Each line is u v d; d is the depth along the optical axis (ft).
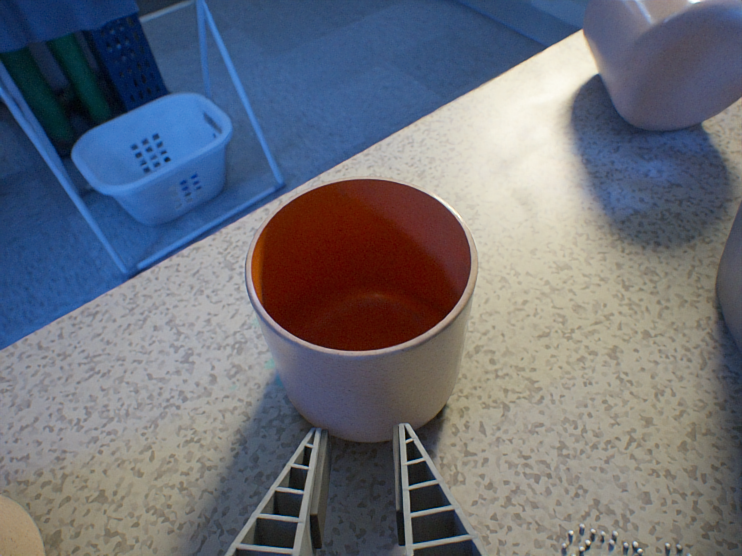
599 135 1.112
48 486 0.735
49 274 4.843
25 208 5.368
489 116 1.167
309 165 5.556
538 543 0.664
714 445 0.726
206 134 5.384
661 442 0.731
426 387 0.630
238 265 0.951
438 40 6.856
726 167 1.038
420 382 0.609
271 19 7.369
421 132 1.146
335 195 0.702
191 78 6.607
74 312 0.907
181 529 0.694
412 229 0.736
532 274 0.909
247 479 0.727
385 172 1.077
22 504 0.723
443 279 0.759
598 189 1.020
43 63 6.201
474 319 0.861
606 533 0.668
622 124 1.129
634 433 0.740
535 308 0.868
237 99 6.304
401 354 0.538
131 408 0.797
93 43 5.441
